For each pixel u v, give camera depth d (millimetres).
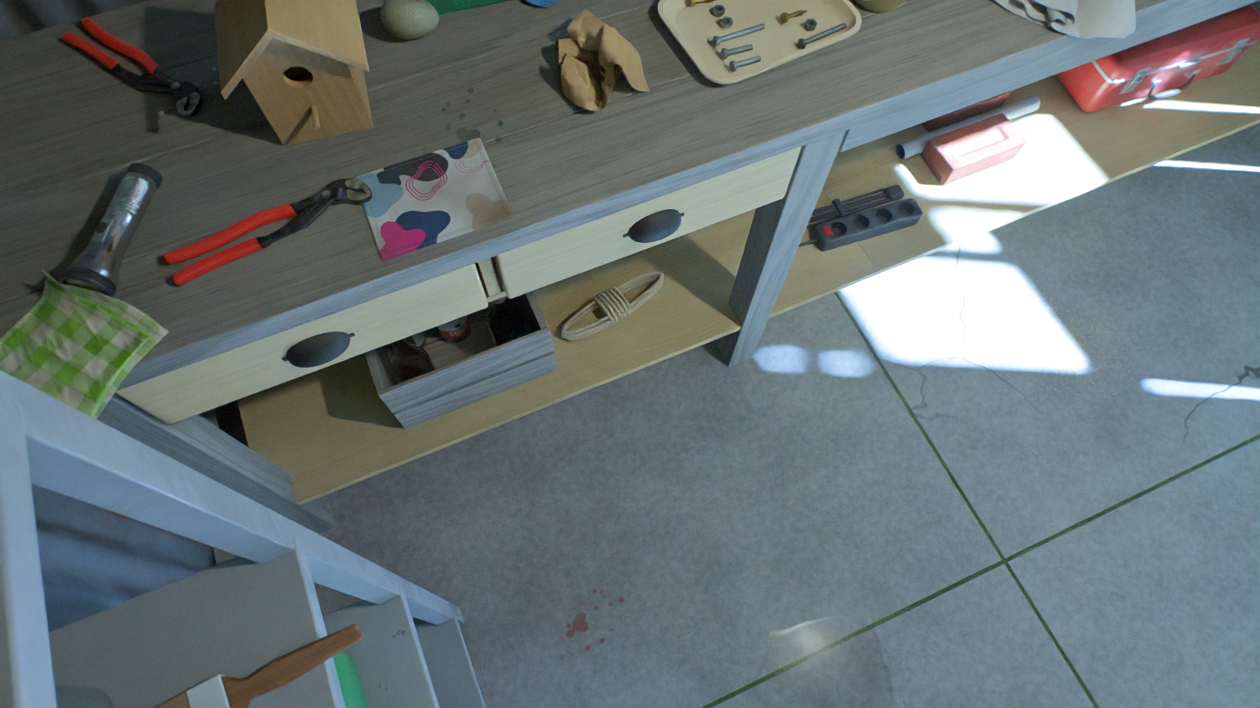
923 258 1967
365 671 1070
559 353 1608
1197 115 1891
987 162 1781
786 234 1317
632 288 1659
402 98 1015
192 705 676
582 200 948
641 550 1652
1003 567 1641
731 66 1028
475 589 1615
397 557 1642
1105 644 1577
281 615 722
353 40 884
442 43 1057
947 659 1563
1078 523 1683
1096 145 1850
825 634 1582
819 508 1693
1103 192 2058
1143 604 1611
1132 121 1882
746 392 1808
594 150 981
